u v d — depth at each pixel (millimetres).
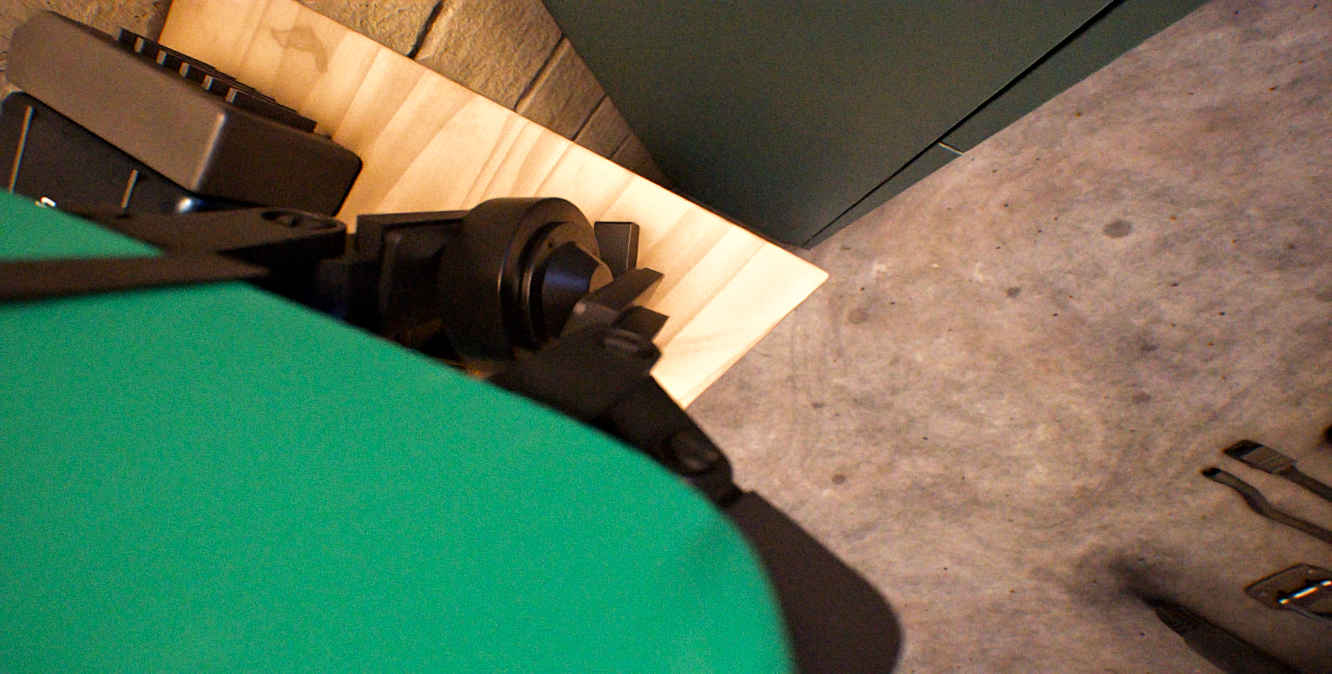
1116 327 824
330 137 190
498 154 170
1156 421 834
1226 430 808
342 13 254
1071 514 901
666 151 643
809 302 961
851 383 969
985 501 940
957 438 932
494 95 388
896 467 976
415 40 298
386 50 175
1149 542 873
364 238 71
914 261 893
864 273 921
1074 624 938
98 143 154
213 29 196
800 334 979
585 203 165
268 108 159
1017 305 859
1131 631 911
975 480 938
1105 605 915
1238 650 610
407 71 174
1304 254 737
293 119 168
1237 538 834
